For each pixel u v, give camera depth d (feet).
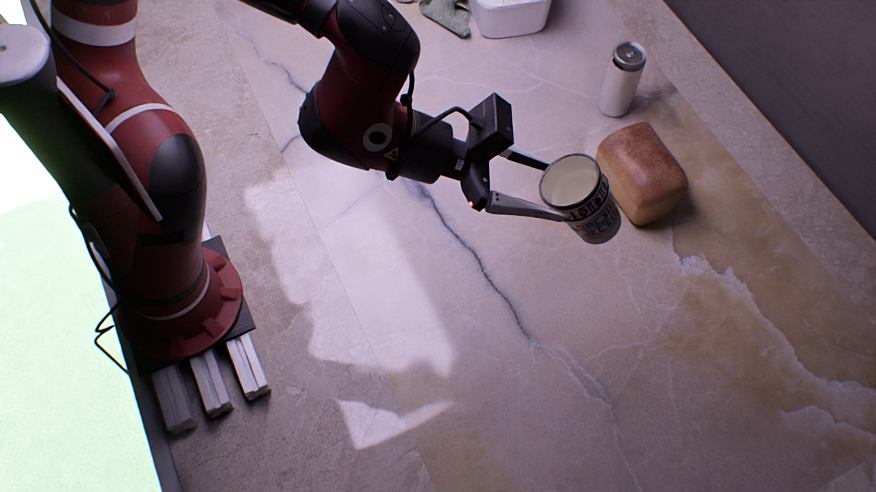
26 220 8.025
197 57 5.293
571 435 3.979
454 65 5.261
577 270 4.466
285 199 4.713
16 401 7.052
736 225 4.627
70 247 7.867
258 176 4.798
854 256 4.534
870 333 4.279
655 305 4.356
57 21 3.222
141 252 3.369
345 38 2.457
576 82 5.190
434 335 4.255
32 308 7.521
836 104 5.060
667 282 4.431
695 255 4.521
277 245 4.549
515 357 4.193
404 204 4.690
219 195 4.724
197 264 3.660
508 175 4.803
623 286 4.416
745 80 5.791
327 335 4.261
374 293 4.384
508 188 4.753
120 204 3.123
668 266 4.483
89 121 2.521
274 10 2.446
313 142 2.801
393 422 4.016
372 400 4.075
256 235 4.582
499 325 4.288
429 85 5.170
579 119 5.030
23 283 7.657
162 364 4.012
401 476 3.877
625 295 4.387
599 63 5.277
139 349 4.019
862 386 4.124
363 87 2.584
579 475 3.877
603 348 4.223
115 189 3.053
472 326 4.284
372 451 3.940
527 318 4.311
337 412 4.041
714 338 4.257
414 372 4.146
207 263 4.036
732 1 5.600
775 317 4.324
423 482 3.863
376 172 4.808
